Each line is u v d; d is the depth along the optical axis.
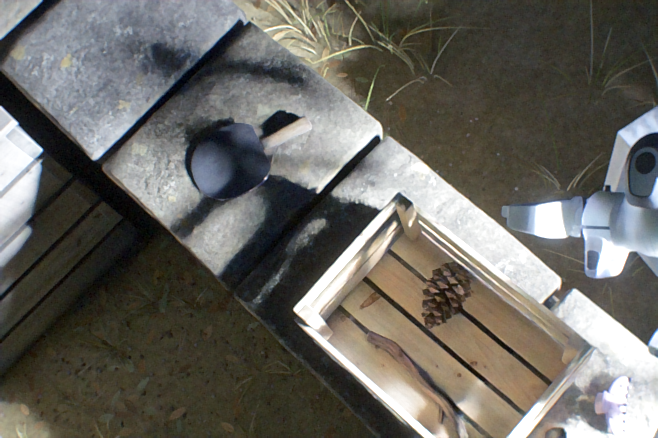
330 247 1.971
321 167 2.025
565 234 1.557
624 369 1.816
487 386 1.844
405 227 1.880
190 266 2.779
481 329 1.877
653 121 2.020
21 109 3.008
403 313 1.909
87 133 2.132
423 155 2.763
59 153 2.835
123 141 2.152
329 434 2.582
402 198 1.776
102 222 2.614
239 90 2.106
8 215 2.292
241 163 2.042
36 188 2.301
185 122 2.104
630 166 1.468
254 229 2.007
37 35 2.223
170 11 2.189
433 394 1.827
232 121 2.087
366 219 1.976
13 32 2.263
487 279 1.850
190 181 2.062
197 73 2.134
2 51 2.225
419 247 1.931
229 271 1.989
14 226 2.338
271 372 2.633
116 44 2.185
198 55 2.152
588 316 1.853
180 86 2.171
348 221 1.981
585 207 1.534
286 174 2.032
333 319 1.916
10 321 2.606
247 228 2.010
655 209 1.451
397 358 1.860
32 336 2.743
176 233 2.032
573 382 1.822
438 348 1.868
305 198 2.013
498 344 1.853
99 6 2.221
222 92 2.111
